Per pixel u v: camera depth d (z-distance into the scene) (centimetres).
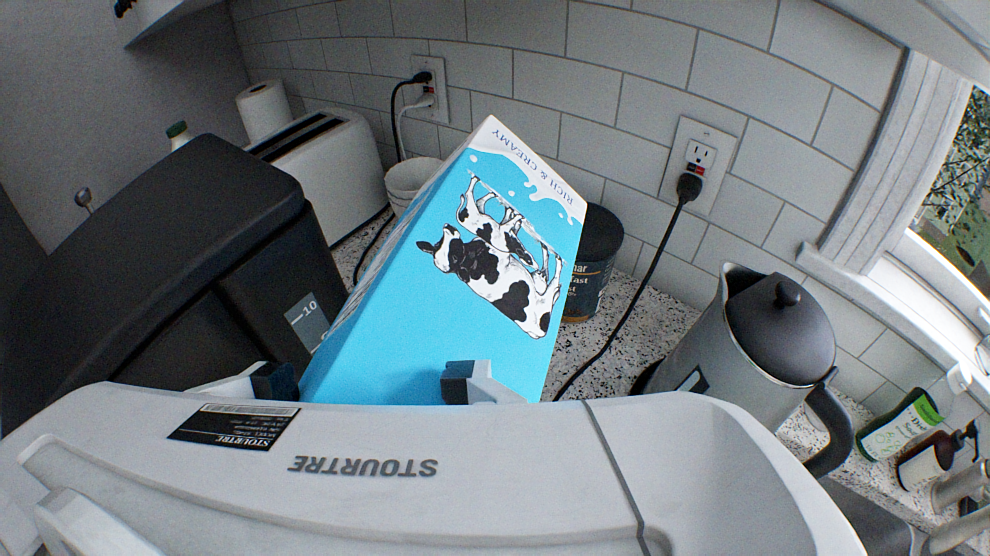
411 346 12.9
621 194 49.4
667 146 40.5
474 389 10.8
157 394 8.2
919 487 27.8
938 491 24.6
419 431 6.9
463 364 12.3
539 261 18.1
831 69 21.7
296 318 21.8
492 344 15.0
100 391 8.1
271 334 20.7
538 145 52.5
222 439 6.4
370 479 5.6
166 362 15.2
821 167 28.8
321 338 24.4
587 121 45.1
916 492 27.5
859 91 20.7
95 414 6.7
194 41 69.1
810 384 21.9
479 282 15.5
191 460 5.7
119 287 13.9
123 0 27.9
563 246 19.7
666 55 33.0
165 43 62.3
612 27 34.3
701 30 28.6
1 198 34.6
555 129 48.9
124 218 18.2
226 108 89.0
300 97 80.0
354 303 15.7
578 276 45.2
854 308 34.1
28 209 47.2
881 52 16.3
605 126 44.0
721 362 26.7
